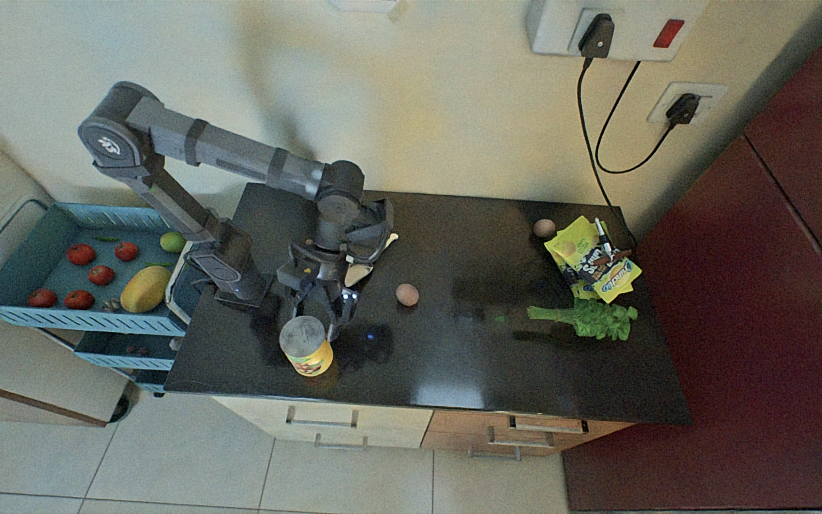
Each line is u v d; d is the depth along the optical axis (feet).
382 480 4.463
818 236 1.845
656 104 2.417
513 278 2.760
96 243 3.407
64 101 2.650
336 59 2.299
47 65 2.432
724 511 2.315
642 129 2.589
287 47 2.254
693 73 2.254
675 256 2.830
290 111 2.620
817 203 1.859
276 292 2.625
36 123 2.822
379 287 2.677
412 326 2.521
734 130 2.558
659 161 2.807
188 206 1.920
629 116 2.513
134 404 4.829
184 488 4.348
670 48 1.848
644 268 3.193
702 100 2.346
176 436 4.643
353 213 1.750
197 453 4.549
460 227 3.007
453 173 3.014
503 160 2.878
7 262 2.871
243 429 4.714
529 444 3.009
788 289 1.974
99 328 2.921
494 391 2.304
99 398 4.214
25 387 3.377
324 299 2.067
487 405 2.257
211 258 2.084
